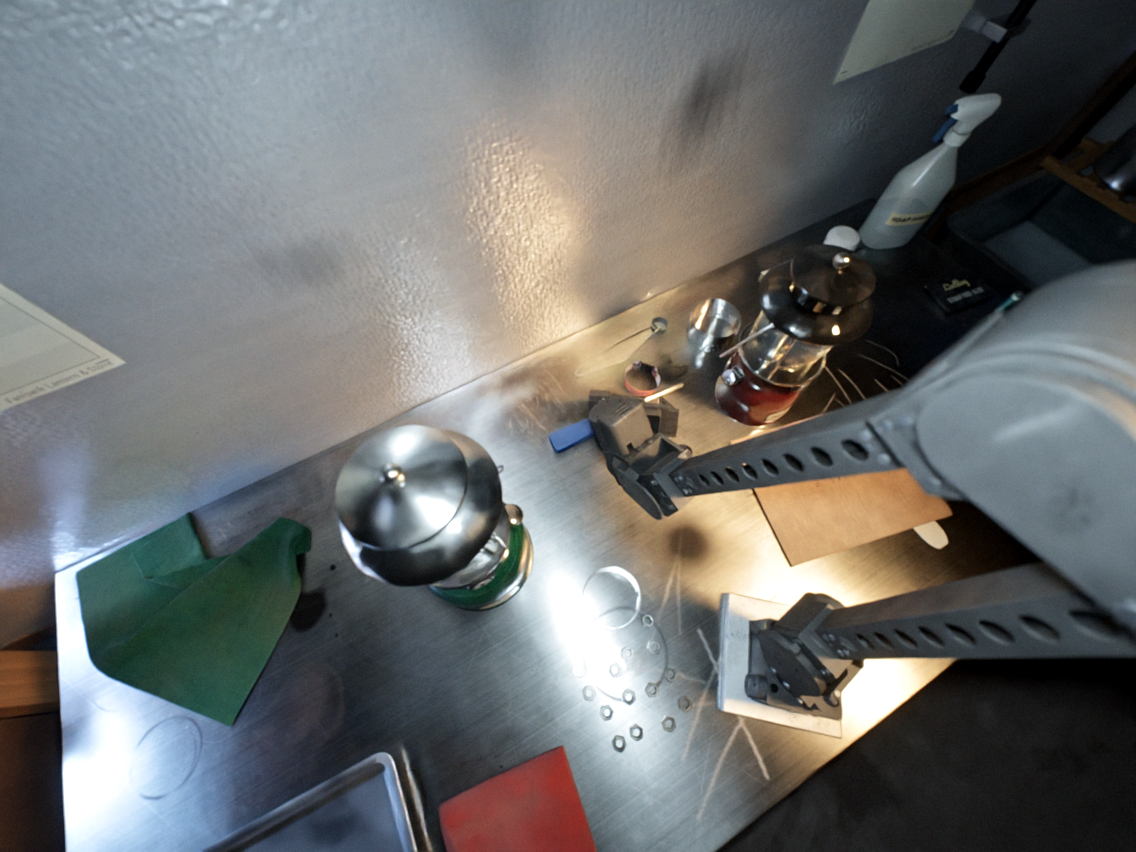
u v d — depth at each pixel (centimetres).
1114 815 122.8
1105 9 89.3
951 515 69.6
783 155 75.4
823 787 126.4
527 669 61.0
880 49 66.9
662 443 56.7
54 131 32.4
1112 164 102.4
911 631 30.7
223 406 58.9
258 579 66.6
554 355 84.0
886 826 122.5
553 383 81.3
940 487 20.2
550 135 51.7
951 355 17.6
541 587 65.7
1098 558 15.5
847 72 67.2
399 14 36.7
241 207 42.0
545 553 67.9
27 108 30.9
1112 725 131.9
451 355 73.5
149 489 63.9
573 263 70.6
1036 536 16.8
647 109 55.4
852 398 79.0
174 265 43.0
